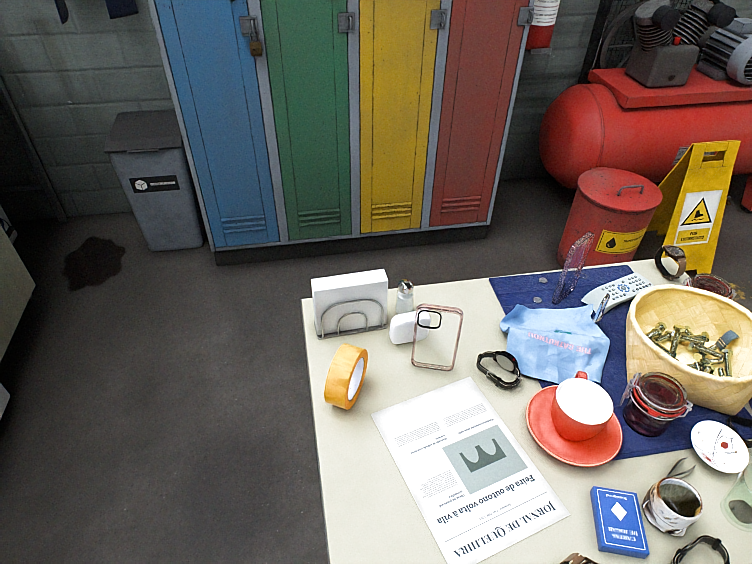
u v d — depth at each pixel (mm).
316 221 2267
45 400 1802
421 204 2311
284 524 1499
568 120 2336
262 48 1754
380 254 2439
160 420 1750
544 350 987
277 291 2237
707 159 2135
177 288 2241
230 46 1733
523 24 1857
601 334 1039
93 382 1863
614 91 2292
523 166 2929
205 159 1983
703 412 932
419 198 2287
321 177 2127
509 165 2907
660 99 2243
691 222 2195
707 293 1009
